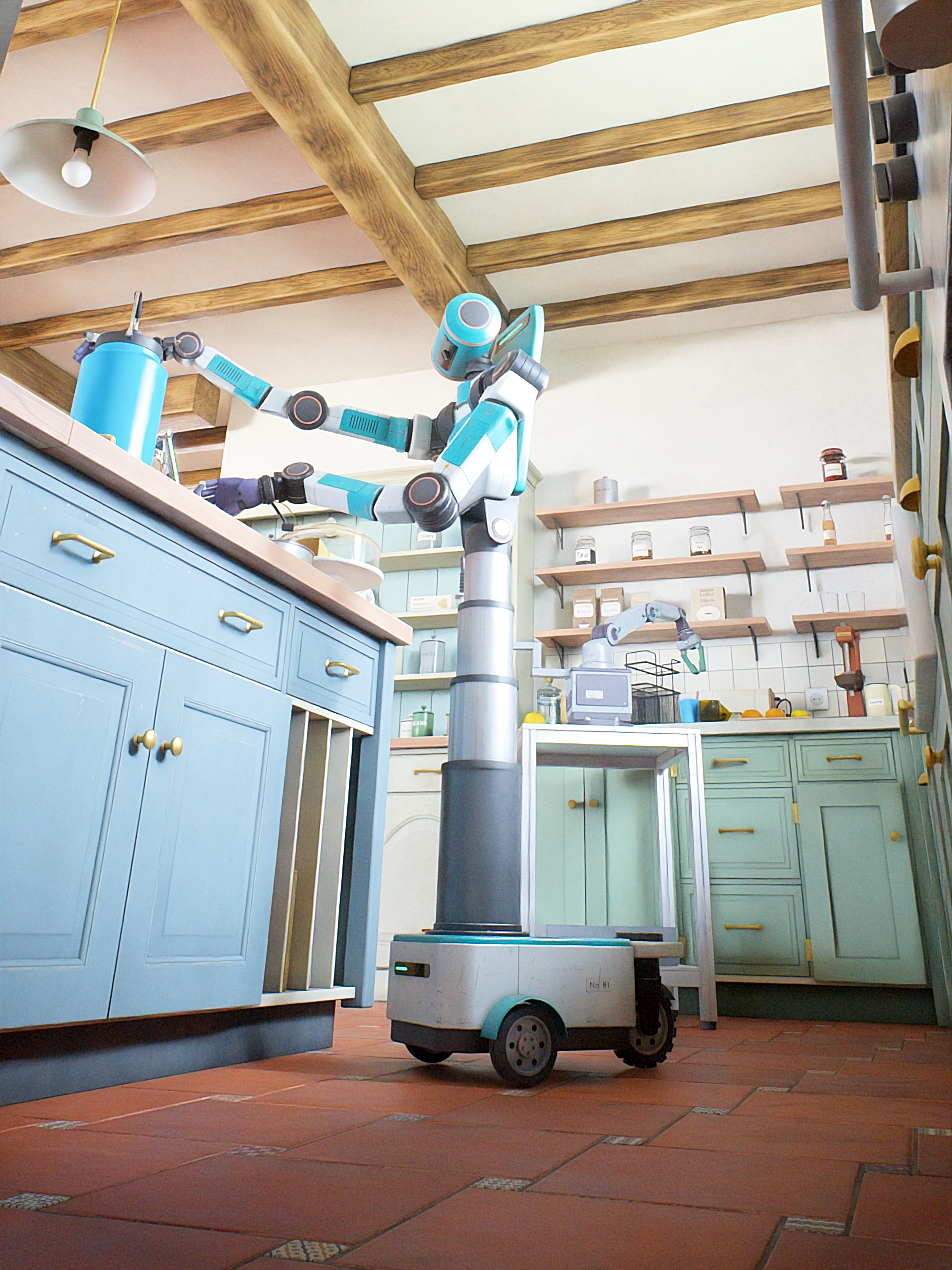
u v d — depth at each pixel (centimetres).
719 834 374.5
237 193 434.1
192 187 431.1
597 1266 84.9
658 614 407.9
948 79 60.7
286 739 222.5
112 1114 148.1
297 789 230.1
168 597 195.2
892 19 21.8
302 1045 226.8
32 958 152.4
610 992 198.0
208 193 434.5
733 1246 91.0
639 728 336.8
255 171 421.3
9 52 366.1
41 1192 104.7
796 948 353.0
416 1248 88.7
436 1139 135.2
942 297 80.5
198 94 382.9
